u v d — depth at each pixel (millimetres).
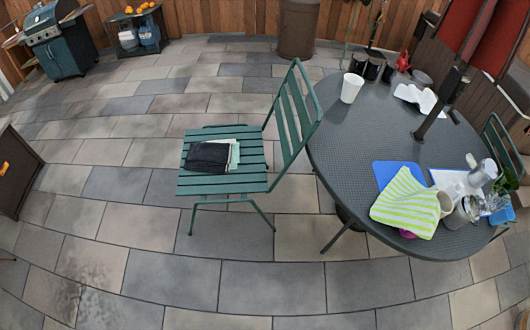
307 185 1502
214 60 2494
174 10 2565
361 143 773
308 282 1134
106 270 1127
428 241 548
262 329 988
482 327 803
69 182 1489
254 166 1035
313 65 2445
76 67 2267
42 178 1504
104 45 2900
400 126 836
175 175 1543
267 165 1556
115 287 1073
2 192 1107
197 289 1108
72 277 1069
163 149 1683
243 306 1061
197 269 1174
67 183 1483
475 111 1460
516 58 1517
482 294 941
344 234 1294
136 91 2167
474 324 834
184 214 1372
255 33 3005
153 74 2357
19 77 2626
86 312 956
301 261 1209
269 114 1105
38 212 1312
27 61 2581
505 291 901
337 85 987
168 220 1345
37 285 987
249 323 1007
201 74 2308
